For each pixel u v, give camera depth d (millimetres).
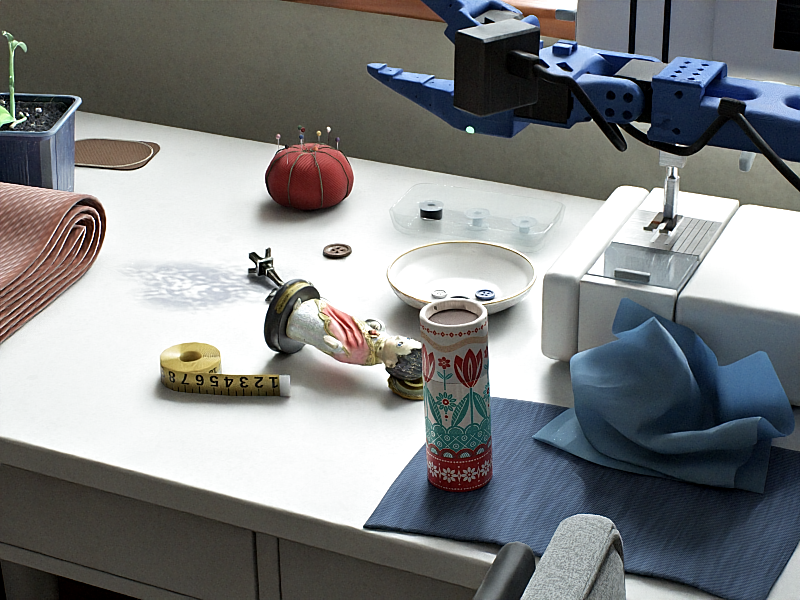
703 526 1088
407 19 1686
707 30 1155
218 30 1782
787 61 1146
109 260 1432
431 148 1731
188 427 1202
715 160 1609
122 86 1861
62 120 1479
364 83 1734
